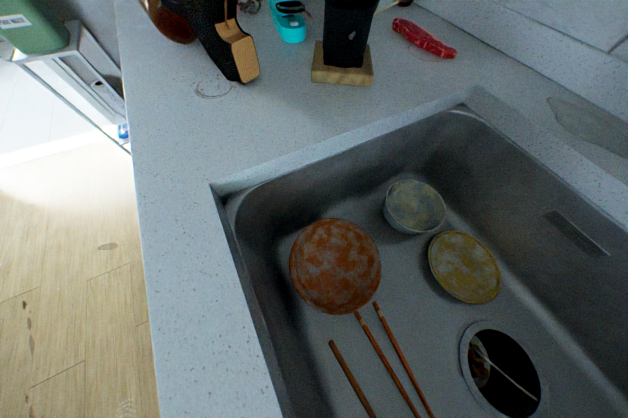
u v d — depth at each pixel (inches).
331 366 10.98
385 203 13.64
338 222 13.07
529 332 12.15
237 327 5.18
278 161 8.17
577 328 11.35
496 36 12.79
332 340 11.47
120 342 32.01
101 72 42.05
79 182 45.86
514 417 10.38
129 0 14.56
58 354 31.00
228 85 10.13
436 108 11.03
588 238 9.47
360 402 10.32
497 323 12.35
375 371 10.96
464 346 11.71
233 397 4.54
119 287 35.80
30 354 30.87
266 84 10.29
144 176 7.31
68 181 45.88
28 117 55.14
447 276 13.33
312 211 14.36
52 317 33.26
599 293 9.94
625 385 10.37
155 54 11.24
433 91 10.56
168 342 4.98
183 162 7.68
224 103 9.44
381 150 11.88
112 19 37.10
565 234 10.17
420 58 12.16
